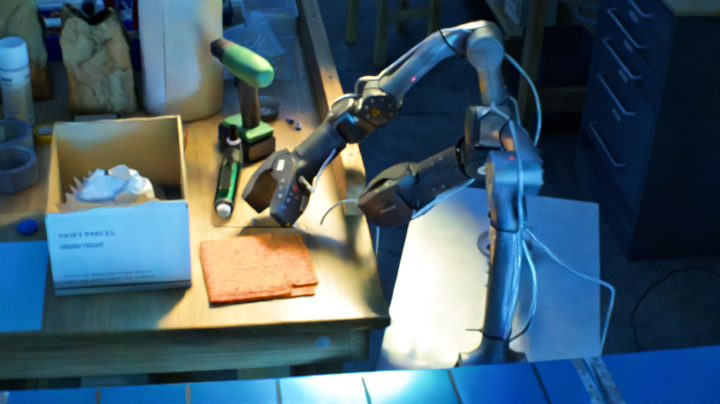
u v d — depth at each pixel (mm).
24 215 2141
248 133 2313
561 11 4664
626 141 3605
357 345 1999
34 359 1918
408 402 1533
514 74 4742
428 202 1977
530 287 2163
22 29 2433
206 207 2191
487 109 1840
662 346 3288
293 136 2433
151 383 2748
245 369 2818
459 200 2409
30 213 2147
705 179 3504
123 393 1530
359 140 2126
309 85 2633
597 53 3828
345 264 2055
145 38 2387
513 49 4478
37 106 2503
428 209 1982
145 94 2478
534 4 3889
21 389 2558
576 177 4070
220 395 1535
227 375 2766
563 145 4259
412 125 4337
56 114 2475
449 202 2401
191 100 2442
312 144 2110
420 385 1568
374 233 3723
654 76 3352
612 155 3736
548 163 4144
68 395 1520
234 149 2267
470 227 2326
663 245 3628
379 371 1946
